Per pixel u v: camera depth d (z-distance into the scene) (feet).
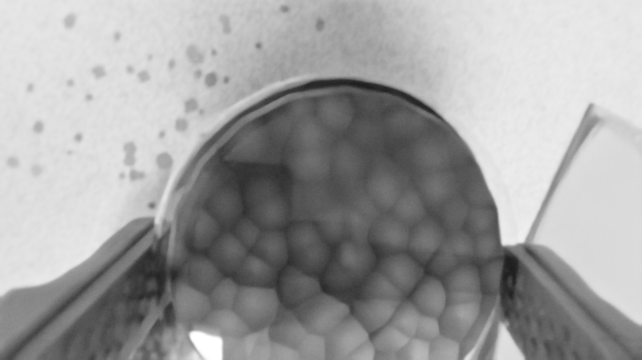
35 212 0.556
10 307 0.203
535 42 0.643
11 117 0.544
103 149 0.563
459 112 0.633
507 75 0.640
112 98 0.560
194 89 0.575
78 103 0.555
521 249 0.310
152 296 0.284
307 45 0.593
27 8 0.538
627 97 0.673
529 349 0.267
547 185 0.662
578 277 0.272
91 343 0.210
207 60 0.575
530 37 0.642
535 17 0.641
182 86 0.572
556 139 0.659
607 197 0.643
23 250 0.557
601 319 0.222
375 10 0.604
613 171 0.637
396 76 0.615
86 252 0.568
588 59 0.658
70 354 0.194
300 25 0.590
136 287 0.261
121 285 0.243
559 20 0.647
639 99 0.676
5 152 0.545
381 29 0.607
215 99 0.580
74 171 0.559
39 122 0.547
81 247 0.567
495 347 0.620
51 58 0.546
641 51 0.671
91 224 0.567
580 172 0.638
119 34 0.556
